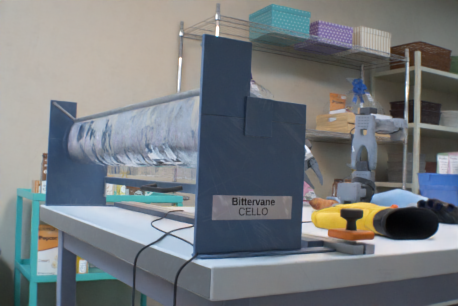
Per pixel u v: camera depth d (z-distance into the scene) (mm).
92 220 1025
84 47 2911
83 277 2387
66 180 1366
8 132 2702
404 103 3841
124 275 936
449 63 3955
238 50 671
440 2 4494
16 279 2620
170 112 815
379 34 3573
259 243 684
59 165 1357
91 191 1400
